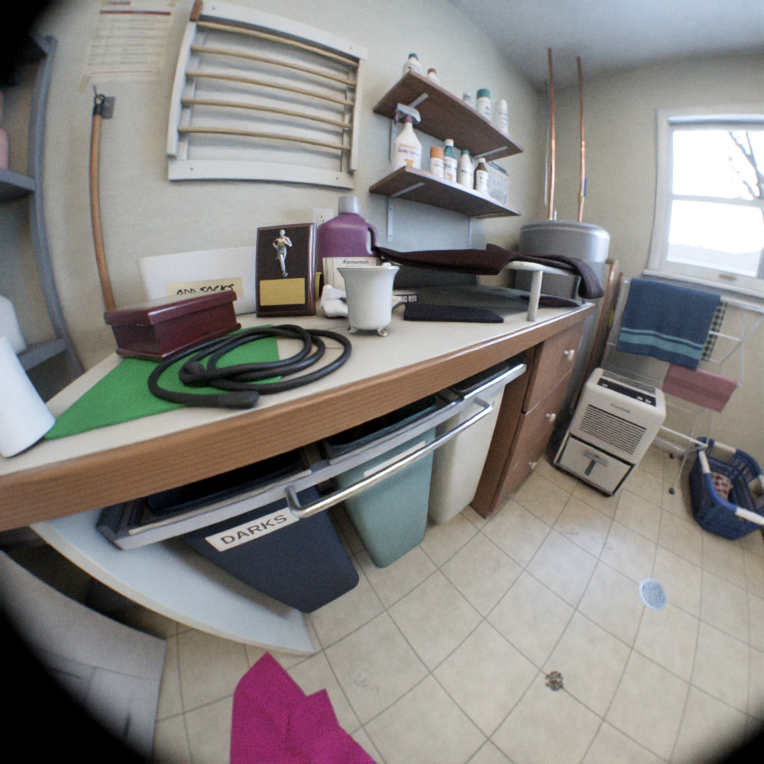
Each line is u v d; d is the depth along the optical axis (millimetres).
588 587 461
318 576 293
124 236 267
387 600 475
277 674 208
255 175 430
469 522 767
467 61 695
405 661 309
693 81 444
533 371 527
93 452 53
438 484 523
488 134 696
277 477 204
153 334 150
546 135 1091
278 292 354
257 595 263
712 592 268
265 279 347
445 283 1002
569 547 617
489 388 418
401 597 488
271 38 272
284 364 178
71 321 206
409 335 294
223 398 118
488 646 345
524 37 658
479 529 735
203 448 98
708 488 513
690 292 626
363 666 283
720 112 420
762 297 515
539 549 631
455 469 493
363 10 373
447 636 379
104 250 239
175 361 164
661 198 818
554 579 515
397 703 203
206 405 120
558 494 862
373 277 250
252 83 312
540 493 880
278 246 341
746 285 602
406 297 499
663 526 584
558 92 1018
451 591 512
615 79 734
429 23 516
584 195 971
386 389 188
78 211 168
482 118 599
